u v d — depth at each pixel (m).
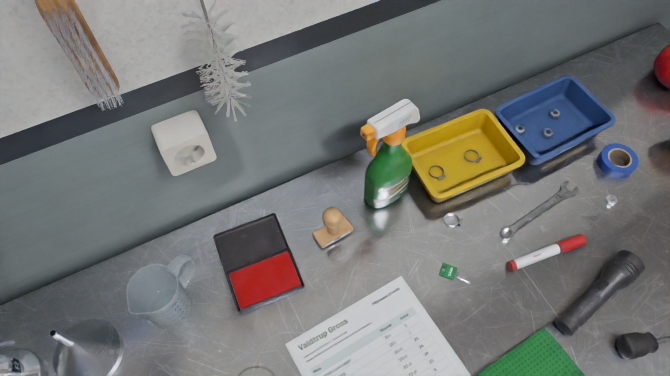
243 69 0.674
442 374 0.755
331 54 0.729
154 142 0.704
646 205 0.889
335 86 0.789
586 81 1.030
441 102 0.973
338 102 0.825
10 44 0.505
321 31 0.685
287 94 0.753
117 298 0.821
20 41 0.508
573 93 0.983
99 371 0.747
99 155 0.676
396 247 0.858
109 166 0.701
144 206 0.806
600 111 0.944
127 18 0.541
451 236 0.866
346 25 0.697
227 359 0.771
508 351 0.771
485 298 0.812
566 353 0.760
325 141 0.896
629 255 0.798
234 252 0.854
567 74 1.040
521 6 0.848
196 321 0.801
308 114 0.813
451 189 0.860
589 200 0.896
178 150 0.671
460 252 0.851
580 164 0.933
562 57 1.054
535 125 0.973
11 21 0.488
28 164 0.634
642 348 0.739
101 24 0.533
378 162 0.804
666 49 0.989
